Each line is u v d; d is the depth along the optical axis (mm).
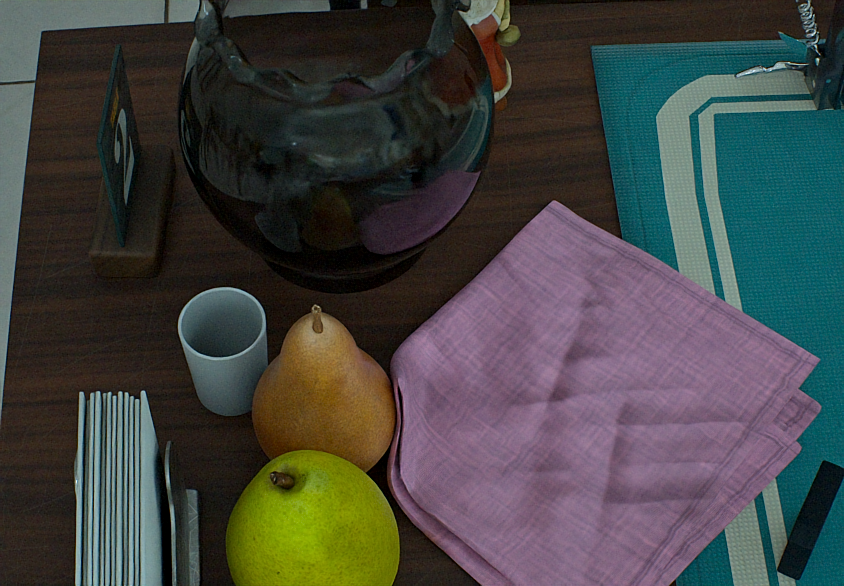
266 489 740
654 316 901
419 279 923
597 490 841
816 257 929
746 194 955
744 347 891
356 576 753
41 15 2099
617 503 836
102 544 706
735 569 817
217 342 879
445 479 844
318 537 736
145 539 709
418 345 880
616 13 1043
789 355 888
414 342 880
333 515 737
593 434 860
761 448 853
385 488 847
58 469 853
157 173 939
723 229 940
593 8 1046
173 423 870
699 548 819
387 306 913
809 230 940
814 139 980
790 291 915
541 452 854
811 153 973
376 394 812
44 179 966
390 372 853
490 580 811
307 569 742
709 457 849
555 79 1010
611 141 978
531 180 964
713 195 955
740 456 849
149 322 907
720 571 816
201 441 863
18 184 1936
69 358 893
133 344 899
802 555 791
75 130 988
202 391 858
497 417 866
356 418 803
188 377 886
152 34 1034
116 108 875
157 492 769
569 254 929
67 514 838
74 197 958
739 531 829
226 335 877
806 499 775
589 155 975
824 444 858
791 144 977
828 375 883
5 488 846
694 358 884
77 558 699
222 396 853
